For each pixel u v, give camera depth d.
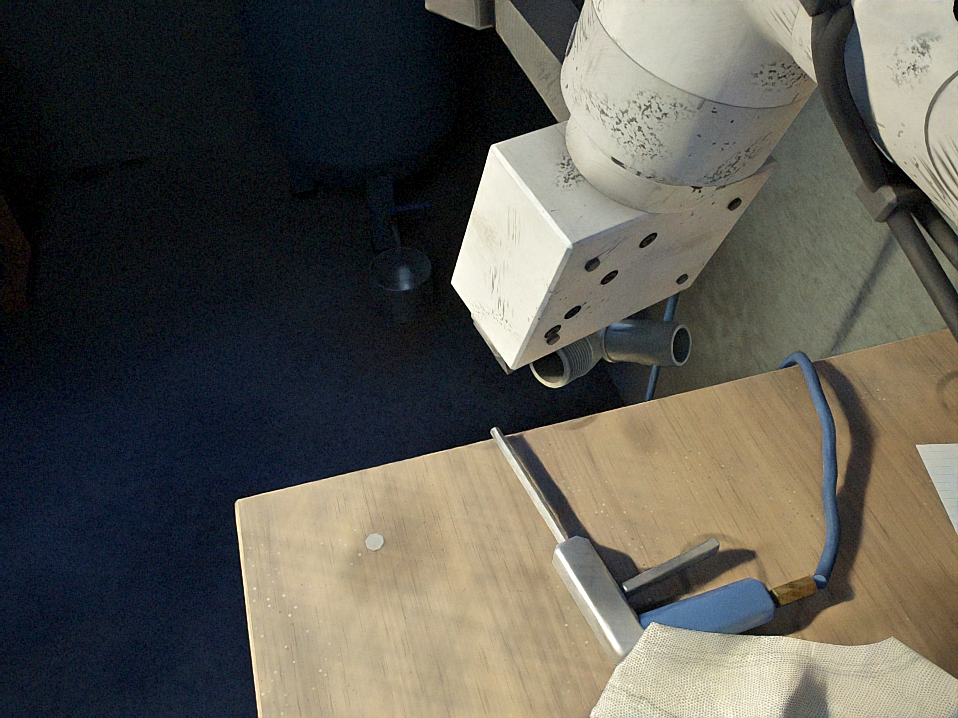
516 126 2.102
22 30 2.004
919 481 0.607
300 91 1.709
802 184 0.990
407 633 0.527
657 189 0.273
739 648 0.512
